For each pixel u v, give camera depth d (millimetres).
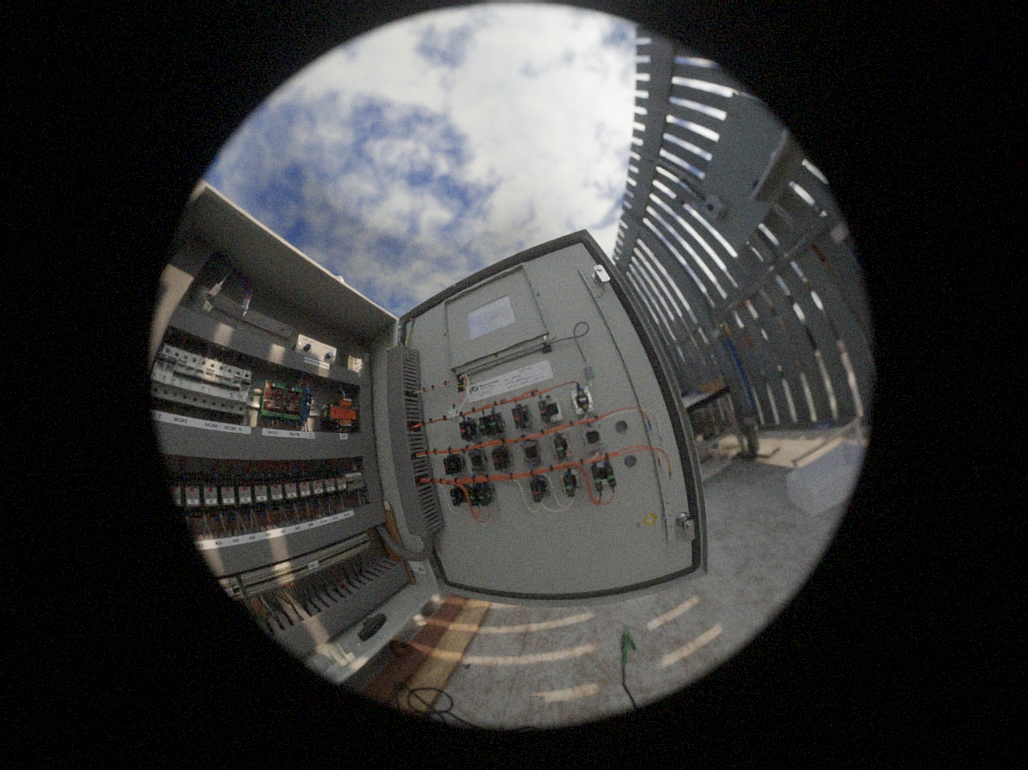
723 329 758
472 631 251
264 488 124
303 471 226
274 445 173
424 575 293
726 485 521
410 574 287
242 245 112
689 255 862
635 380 285
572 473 266
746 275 503
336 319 426
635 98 379
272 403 203
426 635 210
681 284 983
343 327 468
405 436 339
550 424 318
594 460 237
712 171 341
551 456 303
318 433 274
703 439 1173
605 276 320
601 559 218
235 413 120
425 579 288
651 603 220
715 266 690
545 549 256
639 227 1151
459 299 469
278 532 109
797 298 257
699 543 156
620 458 263
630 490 242
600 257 356
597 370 313
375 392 480
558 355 344
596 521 245
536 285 394
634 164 837
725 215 422
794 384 334
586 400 262
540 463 306
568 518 262
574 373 326
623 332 311
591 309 342
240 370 140
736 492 430
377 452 424
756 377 584
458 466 334
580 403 273
